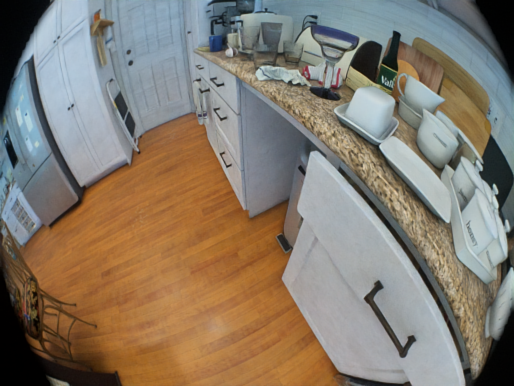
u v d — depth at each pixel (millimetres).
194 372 616
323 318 576
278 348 742
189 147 1748
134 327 698
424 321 131
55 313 412
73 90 685
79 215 1122
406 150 242
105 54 866
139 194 1342
